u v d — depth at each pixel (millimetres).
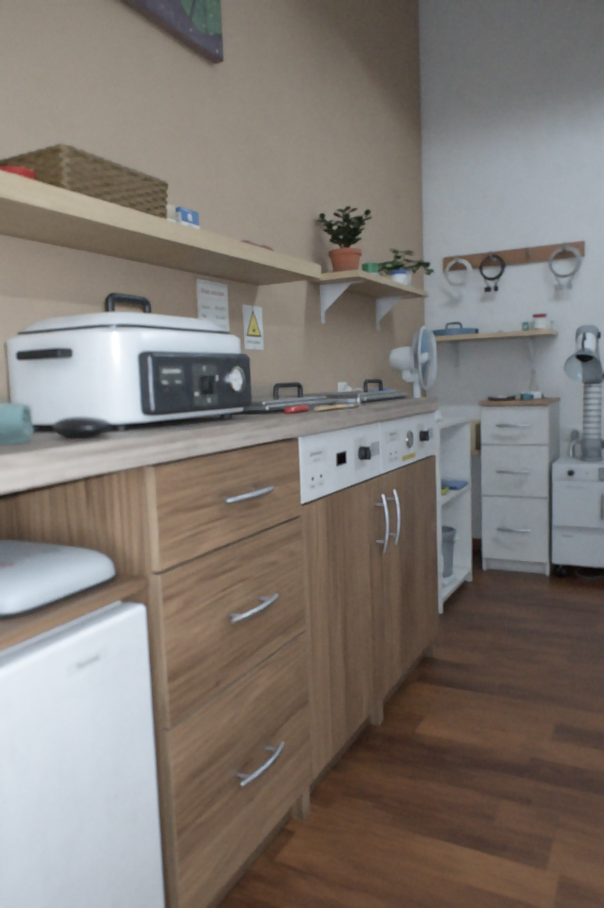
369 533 1715
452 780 1582
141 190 1378
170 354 1109
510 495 3156
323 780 1601
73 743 864
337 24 2639
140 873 980
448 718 1868
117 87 1593
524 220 3365
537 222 3339
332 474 1517
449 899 1223
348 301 2771
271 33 2204
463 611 2706
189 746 1070
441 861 1320
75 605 891
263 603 1201
